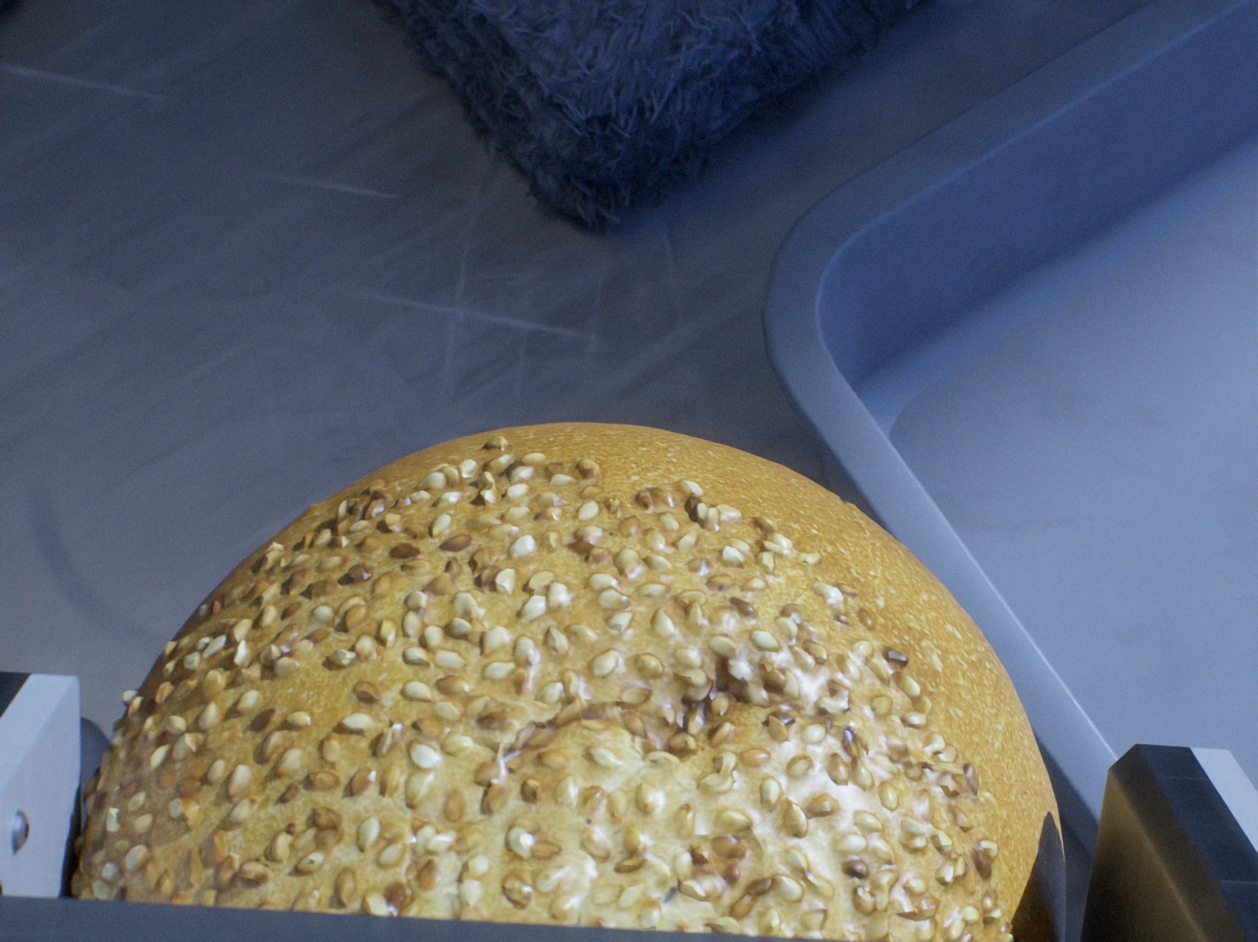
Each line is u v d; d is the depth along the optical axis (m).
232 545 0.443
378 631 0.176
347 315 0.458
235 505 0.445
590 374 0.459
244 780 0.173
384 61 0.473
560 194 0.454
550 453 0.190
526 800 0.171
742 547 0.184
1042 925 0.189
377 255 0.462
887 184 0.409
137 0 0.471
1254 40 0.442
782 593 0.183
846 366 0.444
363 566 0.181
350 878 0.168
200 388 0.451
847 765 0.178
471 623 0.176
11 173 0.459
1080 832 0.432
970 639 0.196
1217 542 0.459
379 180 0.466
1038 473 0.459
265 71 0.470
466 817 0.170
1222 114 0.461
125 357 0.451
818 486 0.200
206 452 0.448
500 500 0.185
